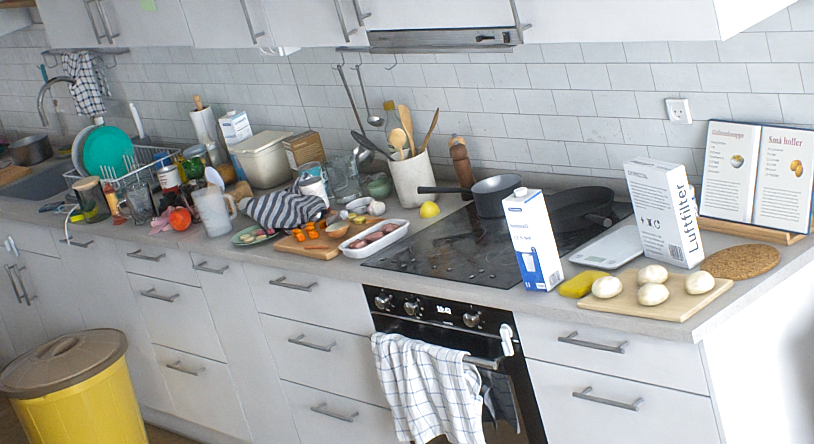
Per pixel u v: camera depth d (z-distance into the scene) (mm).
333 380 4494
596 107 4030
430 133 4439
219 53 5347
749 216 3615
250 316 4722
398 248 4177
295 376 4662
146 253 5094
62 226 5453
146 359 5453
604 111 4014
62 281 5743
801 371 3447
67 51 6235
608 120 4016
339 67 4715
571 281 3584
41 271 5860
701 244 3508
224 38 4656
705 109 3743
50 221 5516
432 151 4651
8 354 6530
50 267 5776
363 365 4328
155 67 5735
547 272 3603
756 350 3339
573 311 3465
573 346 3568
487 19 3711
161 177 5269
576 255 3726
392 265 4063
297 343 4473
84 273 5555
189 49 5491
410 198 4467
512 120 4309
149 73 5789
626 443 3568
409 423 4101
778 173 3533
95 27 5175
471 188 4245
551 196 4109
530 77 4178
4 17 6301
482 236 4083
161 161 5482
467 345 3895
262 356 4772
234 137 5197
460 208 4352
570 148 4174
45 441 5196
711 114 3735
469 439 3934
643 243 3635
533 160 4312
